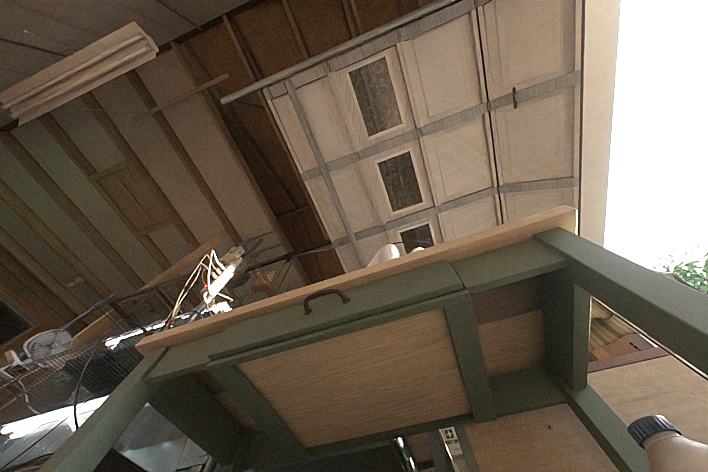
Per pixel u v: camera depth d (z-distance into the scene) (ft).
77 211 10.360
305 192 9.772
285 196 13.350
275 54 9.229
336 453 2.587
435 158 6.616
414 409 2.116
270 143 11.609
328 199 7.065
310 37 9.017
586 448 1.925
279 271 11.850
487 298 2.024
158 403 2.052
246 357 1.765
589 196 5.928
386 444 2.500
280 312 1.992
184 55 8.073
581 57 4.637
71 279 11.946
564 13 4.574
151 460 3.218
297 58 9.412
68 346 4.406
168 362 2.025
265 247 11.296
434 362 1.869
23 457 10.000
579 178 5.598
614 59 4.771
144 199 9.951
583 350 1.828
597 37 4.624
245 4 7.458
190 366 1.872
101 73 5.203
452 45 5.574
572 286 1.593
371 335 1.746
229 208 10.492
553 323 1.973
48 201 10.299
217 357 1.823
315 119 6.190
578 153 5.382
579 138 5.251
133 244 11.176
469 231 7.531
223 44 8.814
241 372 1.899
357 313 1.656
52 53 6.242
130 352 3.632
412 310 1.594
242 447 2.615
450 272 1.682
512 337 2.213
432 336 1.755
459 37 5.502
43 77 5.249
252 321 2.021
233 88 9.818
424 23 5.294
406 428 2.295
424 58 5.672
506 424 2.232
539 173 6.133
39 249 11.244
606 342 2.900
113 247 11.232
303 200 14.261
